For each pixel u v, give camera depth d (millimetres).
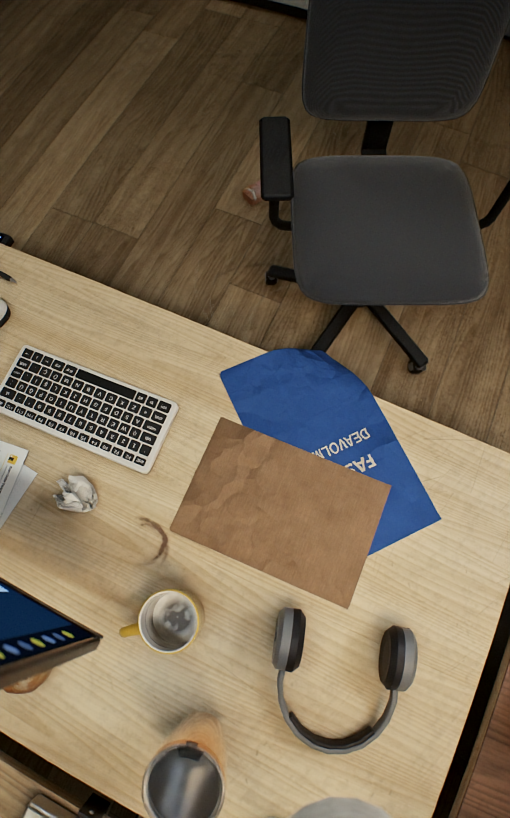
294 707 696
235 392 851
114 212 1871
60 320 910
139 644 730
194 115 2022
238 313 1714
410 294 1199
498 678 694
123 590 756
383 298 1202
